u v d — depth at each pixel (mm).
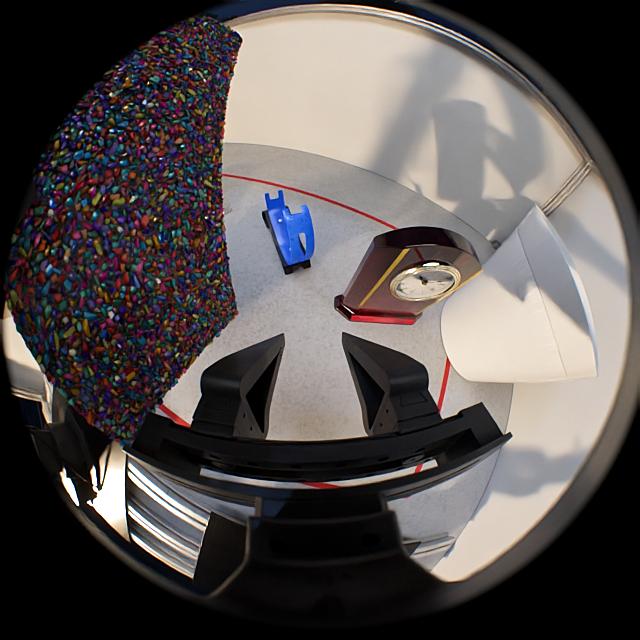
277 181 430
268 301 306
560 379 104
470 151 309
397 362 81
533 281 127
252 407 92
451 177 417
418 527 174
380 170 510
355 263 362
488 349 213
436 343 329
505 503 123
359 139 431
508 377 193
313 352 289
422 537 159
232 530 117
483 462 241
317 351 290
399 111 301
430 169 431
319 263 349
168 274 67
